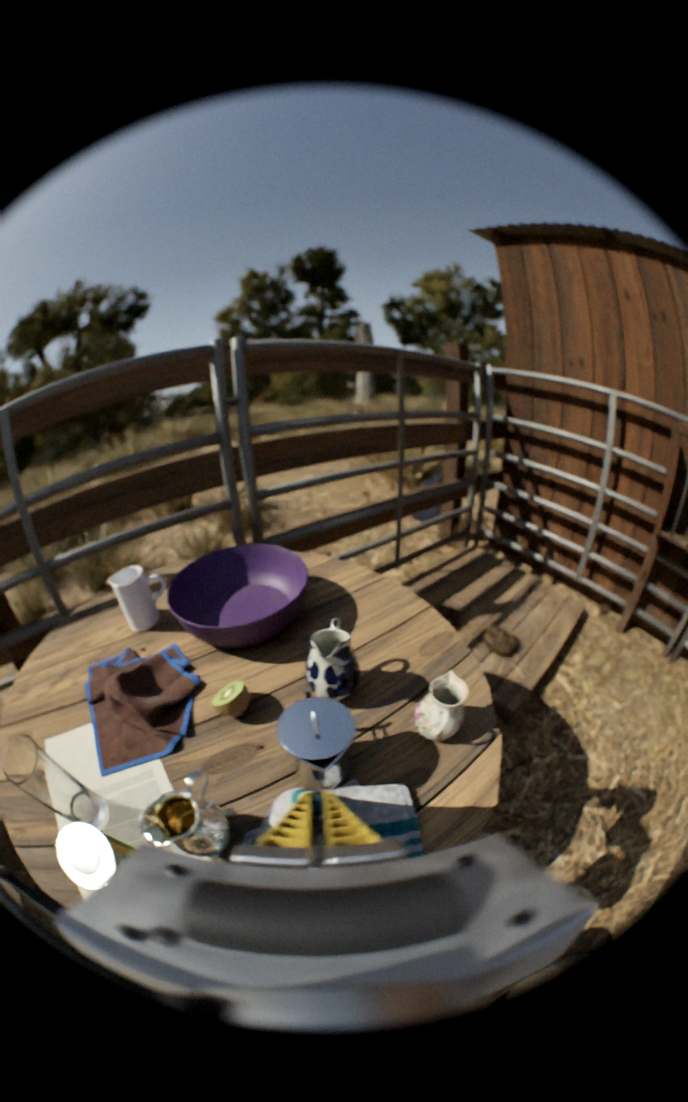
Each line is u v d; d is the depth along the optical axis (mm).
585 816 485
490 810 243
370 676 451
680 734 504
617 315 670
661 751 510
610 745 673
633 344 686
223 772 315
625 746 632
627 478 1040
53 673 418
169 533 2500
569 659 1102
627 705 785
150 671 435
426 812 259
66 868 89
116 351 8502
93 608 604
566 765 688
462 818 243
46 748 278
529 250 837
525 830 540
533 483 1582
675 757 436
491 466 3985
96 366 7838
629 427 930
